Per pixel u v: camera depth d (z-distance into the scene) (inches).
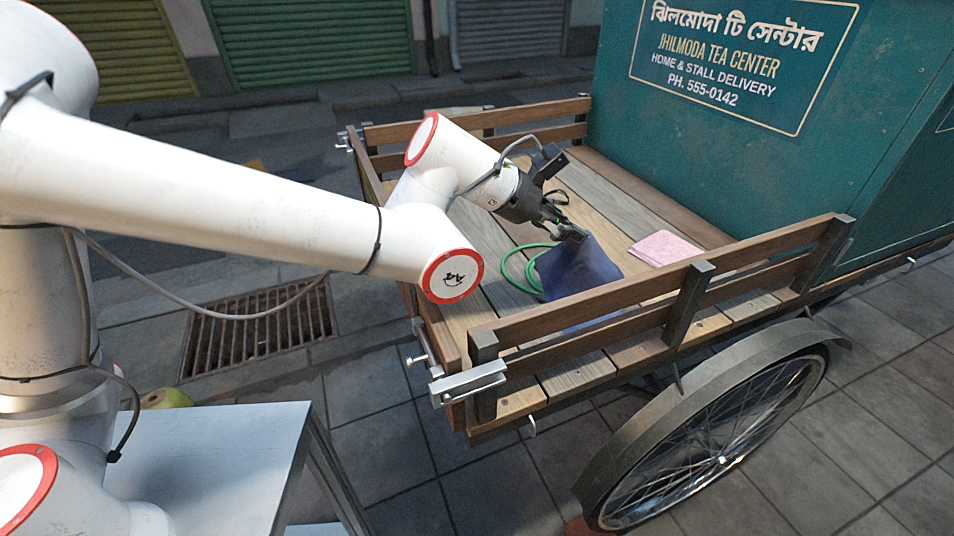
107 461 19.47
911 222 31.83
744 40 31.63
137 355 64.19
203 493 23.03
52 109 10.60
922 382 60.67
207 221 12.21
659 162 42.81
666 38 38.20
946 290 76.97
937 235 36.28
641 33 40.79
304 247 14.23
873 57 24.80
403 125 41.97
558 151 22.04
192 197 11.82
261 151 127.45
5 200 9.79
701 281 23.17
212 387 59.58
